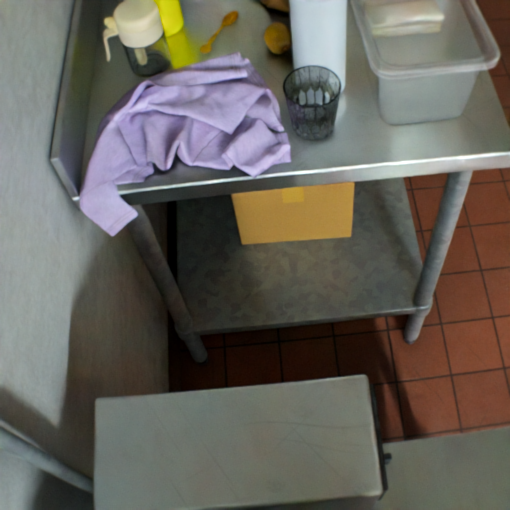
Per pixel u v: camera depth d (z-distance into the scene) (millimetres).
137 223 1141
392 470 1077
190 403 736
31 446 666
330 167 976
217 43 1129
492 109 1008
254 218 1569
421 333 1782
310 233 1639
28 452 656
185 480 693
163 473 698
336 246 1653
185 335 1574
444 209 1184
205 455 705
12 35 796
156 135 1021
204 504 678
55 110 957
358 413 713
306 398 727
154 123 1039
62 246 940
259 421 719
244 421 720
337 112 1028
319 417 715
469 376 1709
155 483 693
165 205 1844
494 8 2399
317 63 960
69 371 909
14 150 786
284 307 1583
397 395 1703
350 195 1497
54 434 817
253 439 709
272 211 1545
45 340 831
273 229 1616
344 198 1507
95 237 1117
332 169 976
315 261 1637
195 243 1692
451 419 1657
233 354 1801
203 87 1056
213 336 1832
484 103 1015
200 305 1605
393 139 993
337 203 1524
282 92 1058
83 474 822
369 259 1627
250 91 1036
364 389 726
